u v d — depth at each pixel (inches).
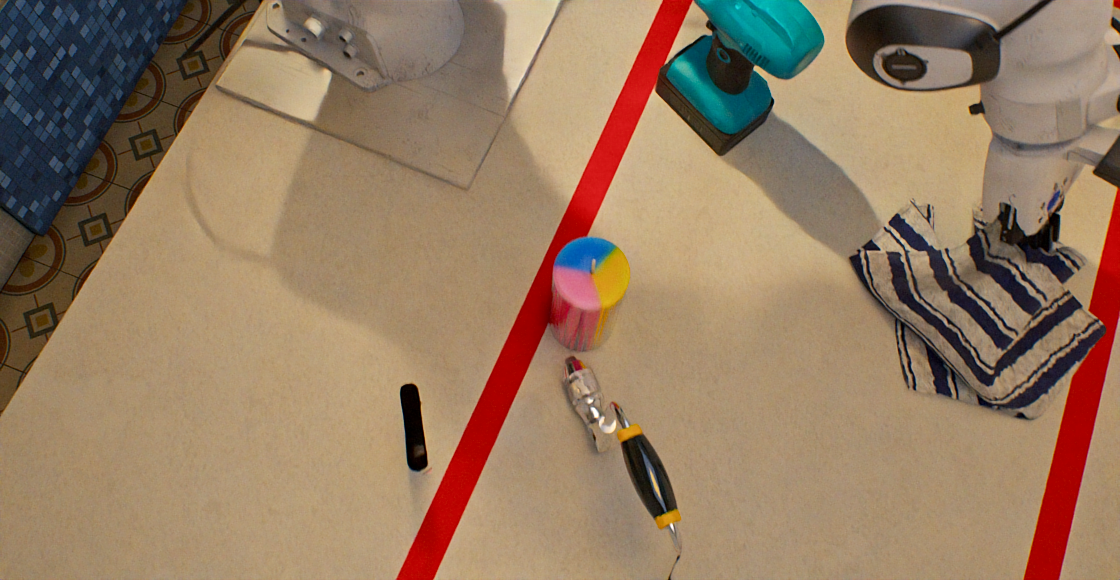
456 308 40.83
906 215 42.06
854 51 29.54
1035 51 27.19
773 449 39.43
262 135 43.09
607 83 44.73
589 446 39.15
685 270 41.84
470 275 41.34
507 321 40.74
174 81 81.14
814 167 43.76
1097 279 42.53
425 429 39.09
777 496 38.81
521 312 40.89
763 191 43.25
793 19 35.45
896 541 38.43
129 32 77.34
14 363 72.73
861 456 39.50
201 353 39.72
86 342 39.67
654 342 40.71
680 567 37.75
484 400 39.58
